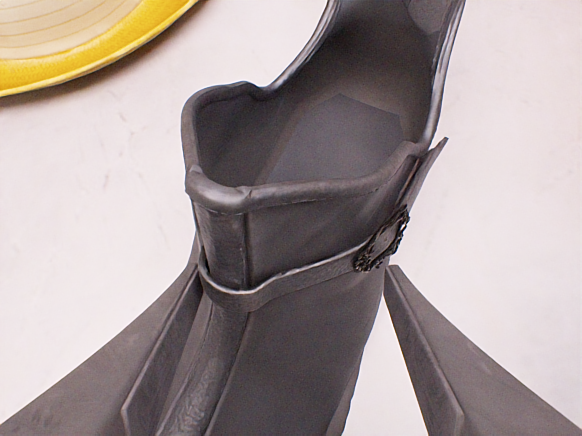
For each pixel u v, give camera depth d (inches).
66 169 10.26
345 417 8.01
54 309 9.09
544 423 3.44
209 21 11.76
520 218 9.52
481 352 4.38
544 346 8.56
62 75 10.06
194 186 4.06
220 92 6.08
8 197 10.04
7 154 10.45
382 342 8.67
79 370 4.06
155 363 4.39
